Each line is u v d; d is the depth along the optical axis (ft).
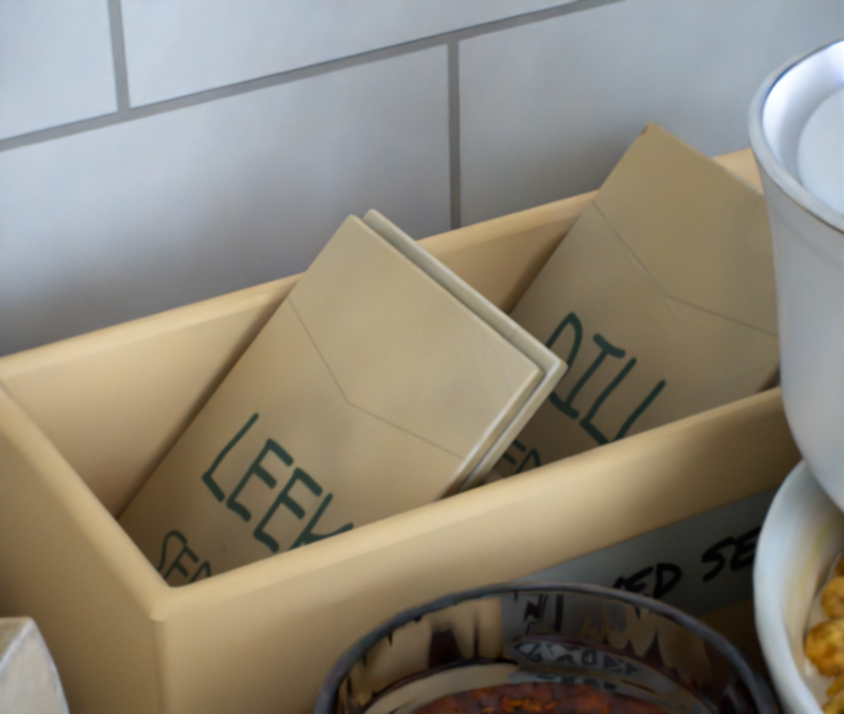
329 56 1.589
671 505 1.298
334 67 1.595
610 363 1.428
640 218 1.462
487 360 1.275
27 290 1.551
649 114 1.753
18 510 1.319
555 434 1.435
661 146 1.475
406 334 1.327
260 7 1.545
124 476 1.428
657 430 1.283
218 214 1.600
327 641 1.213
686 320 1.401
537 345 1.271
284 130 1.597
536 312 1.489
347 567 1.198
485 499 1.231
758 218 1.396
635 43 1.716
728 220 1.411
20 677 1.008
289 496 1.330
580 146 1.733
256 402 1.386
